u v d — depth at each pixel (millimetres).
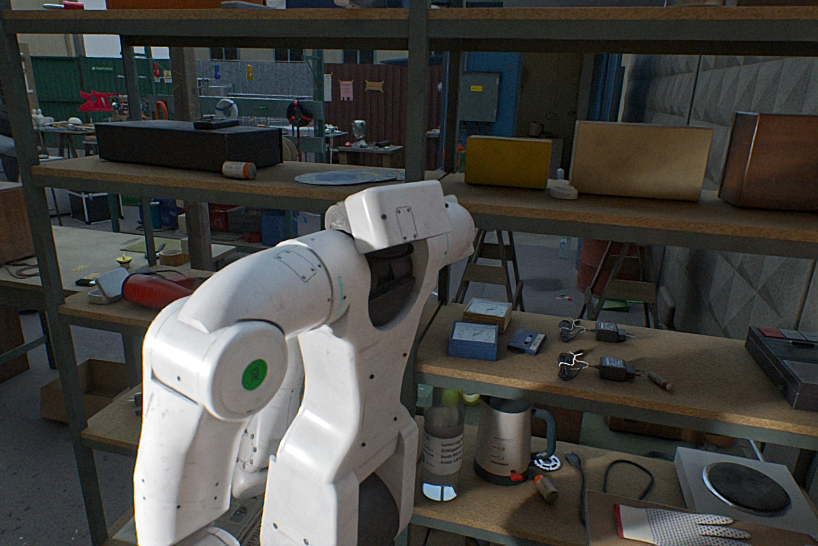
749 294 2279
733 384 1067
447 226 649
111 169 1214
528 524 1182
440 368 1098
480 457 1310
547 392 1051
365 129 8228
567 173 7893
